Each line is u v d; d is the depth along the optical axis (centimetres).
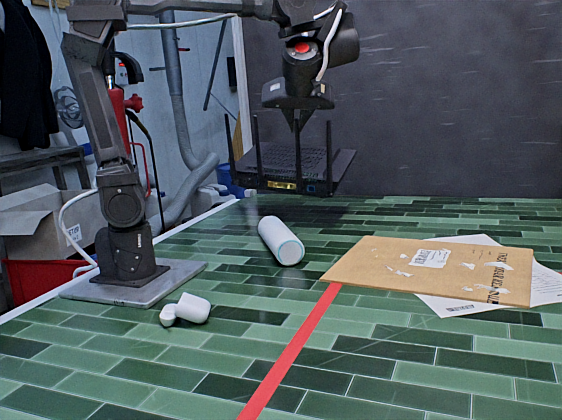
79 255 254.8
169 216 293.4
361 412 42.3
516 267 69.6
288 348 53.5
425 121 112.3
